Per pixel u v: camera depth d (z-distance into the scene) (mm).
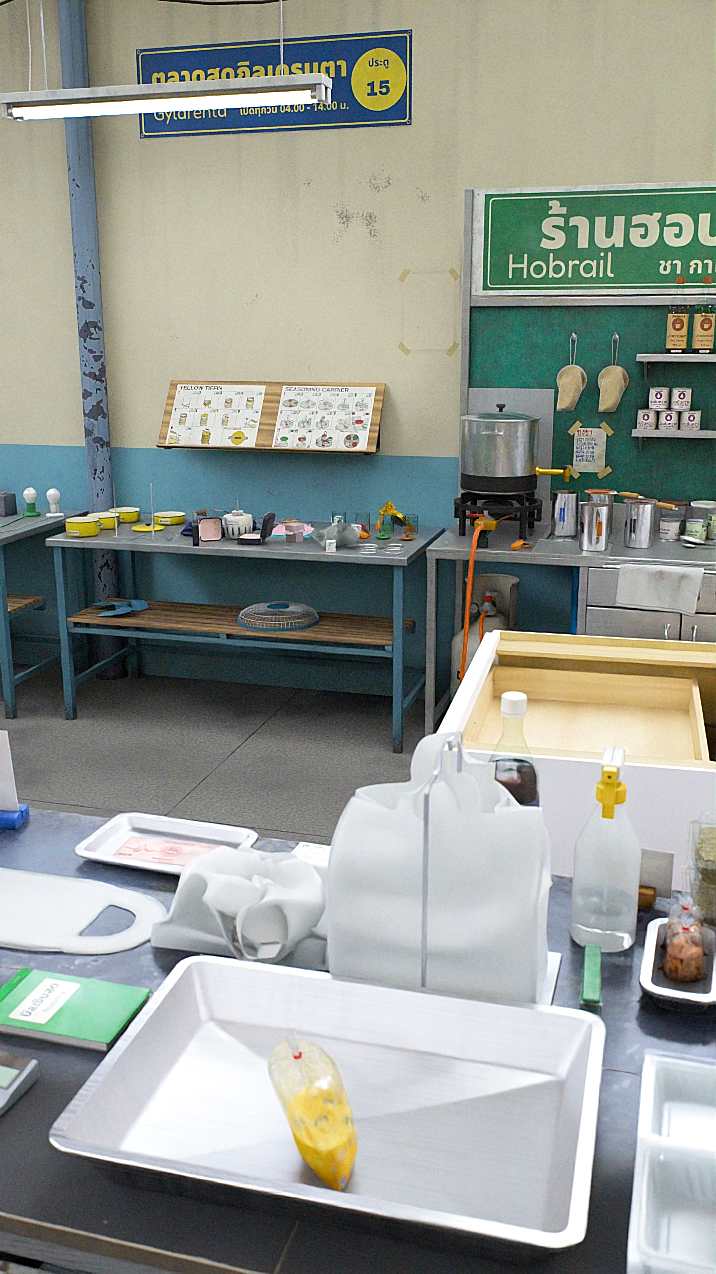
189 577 5449
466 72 4548
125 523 5135
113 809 4099
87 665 5638
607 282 4461
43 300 5299
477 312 4636
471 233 4552
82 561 5505
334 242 4861
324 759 4555
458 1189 1026
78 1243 988
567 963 1391
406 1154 1069
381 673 5299
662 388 4449
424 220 4736
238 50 4770
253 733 4843
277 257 4945
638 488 4634
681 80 4345
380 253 4819
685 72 4335
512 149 4573
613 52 4385
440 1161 1060
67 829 1761
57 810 4093
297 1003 1255
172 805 4131
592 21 4379
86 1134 1045
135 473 5390
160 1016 1202
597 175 4510
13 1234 1035
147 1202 1018
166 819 1747
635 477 4627
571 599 4611
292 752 4630
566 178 4544
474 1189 1026
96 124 5020
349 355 4965
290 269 4943
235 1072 1186
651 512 4251
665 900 1540
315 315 4963
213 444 5051
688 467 4560
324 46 4671
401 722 4574
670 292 4407
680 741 2769
